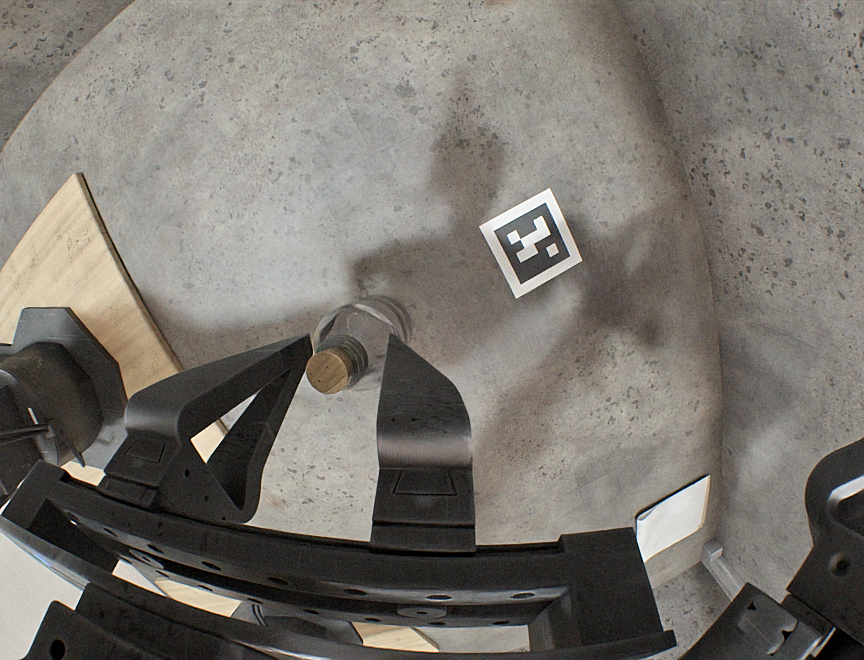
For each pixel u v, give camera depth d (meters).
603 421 0.348
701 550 0.459
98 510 0.056
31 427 0.193
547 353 0.320
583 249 0.291
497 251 0.289
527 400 0.334
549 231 0.285
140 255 0.272
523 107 0.252
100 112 0.225
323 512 0.368
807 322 0.193
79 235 0.249
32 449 0.222
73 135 0.227
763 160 0.178
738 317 0.281
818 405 0.198
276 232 0.275
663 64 0.219
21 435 0.182
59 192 0.234
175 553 0.055
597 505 0.389
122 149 0.240
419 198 0.273
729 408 0.343
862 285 0.129
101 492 0.060
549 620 0.055
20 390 0.209
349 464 0.348
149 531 0.055
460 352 0.315
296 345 0.133
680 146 0.259
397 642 0.457
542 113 0.254
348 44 0.230
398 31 0.229
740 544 0.371
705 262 0.299
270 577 0.056
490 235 0.285
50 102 0.210
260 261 0.282
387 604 0.067
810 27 0.084
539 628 0.060
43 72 0.183
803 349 0.205
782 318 0.221
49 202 0.236
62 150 0.230
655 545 0.420
